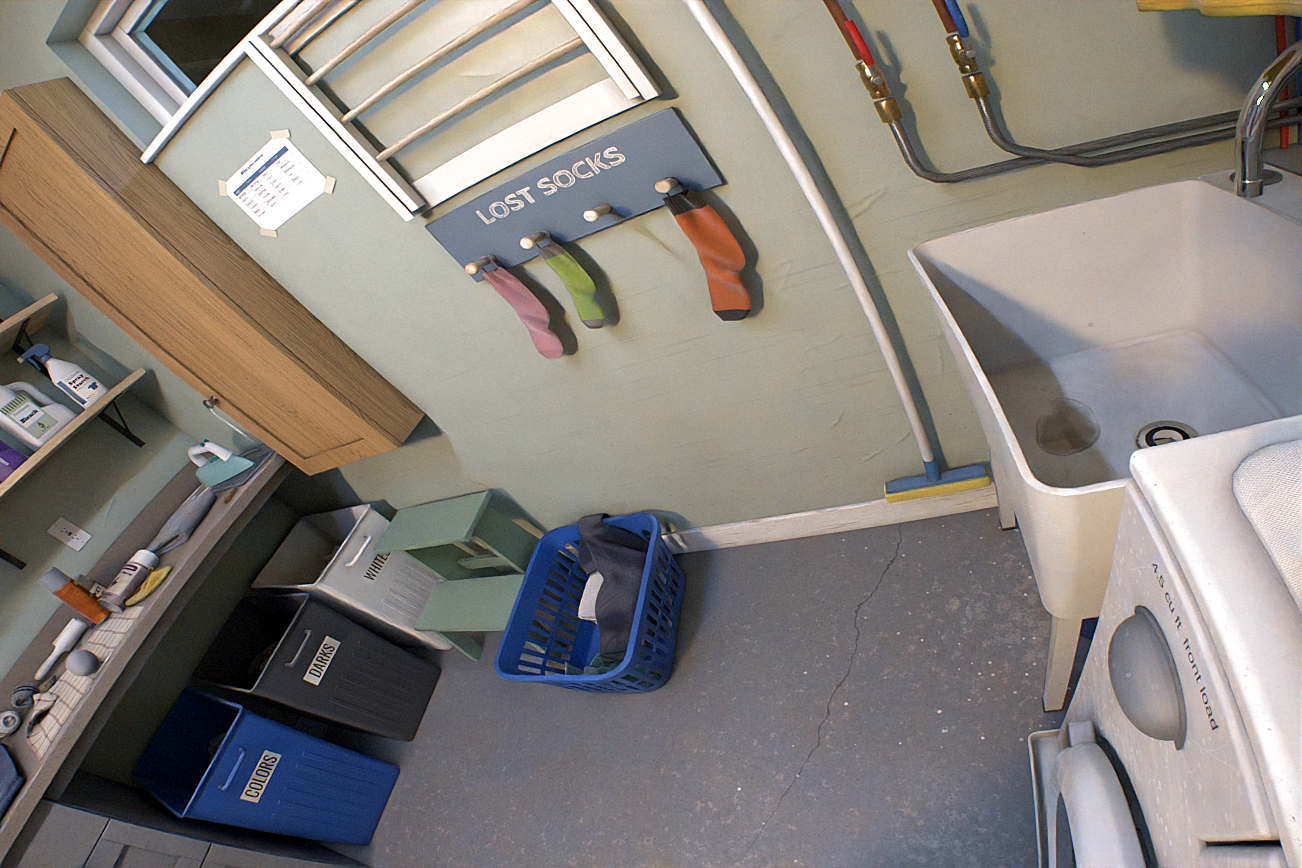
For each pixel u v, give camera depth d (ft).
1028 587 3.499
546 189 2.696
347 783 4.131
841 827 2.807
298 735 3.961
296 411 3.971
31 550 3.737
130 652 3.015
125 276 3.063
